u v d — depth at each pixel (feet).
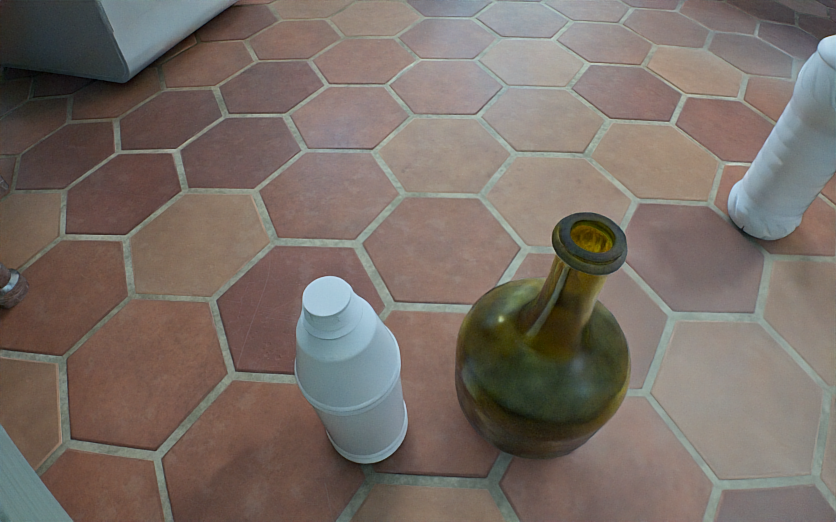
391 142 2.075
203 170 1.992
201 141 2.123
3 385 1.370
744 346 1.403
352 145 2.065
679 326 1.457
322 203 1.844
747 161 1.957
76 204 1.889
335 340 0.797
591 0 3.008
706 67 2.461
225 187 1.920
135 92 2.437
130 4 2.159
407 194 1.869
